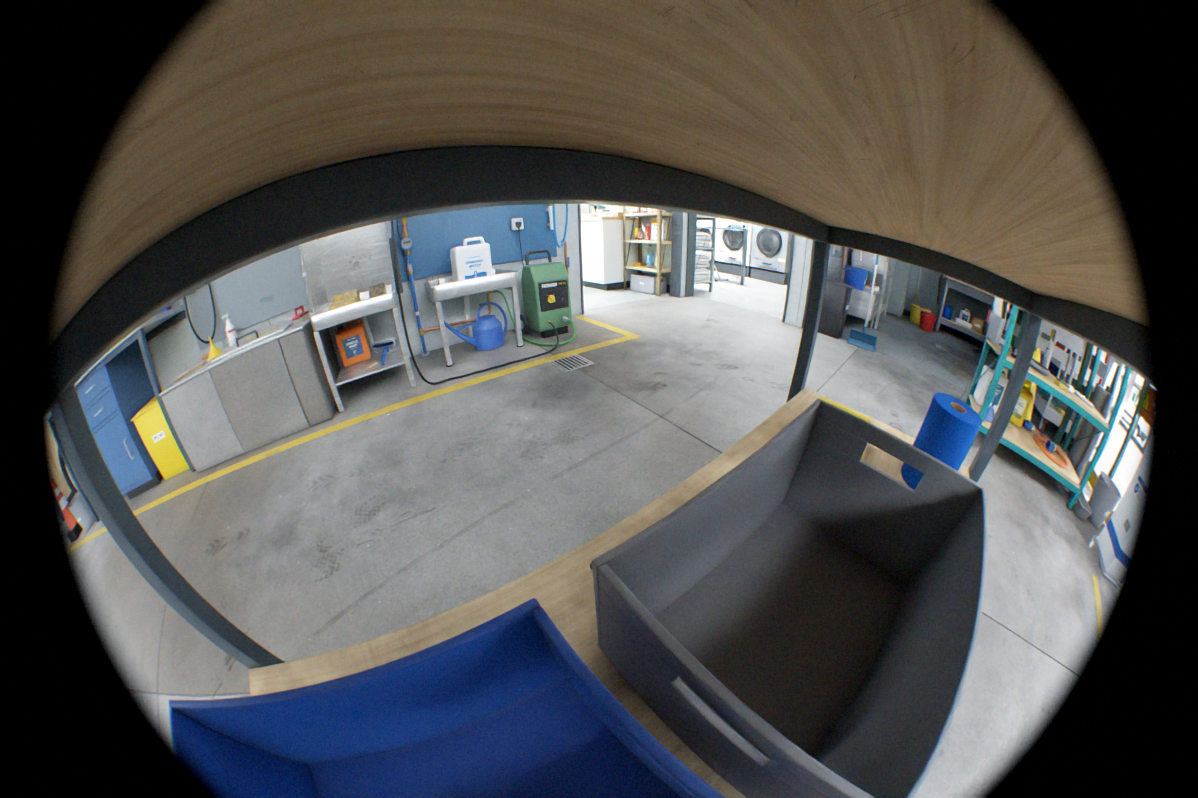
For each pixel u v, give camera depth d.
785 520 0.456
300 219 0.133
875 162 0.135
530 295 2.068
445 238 1.818
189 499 0.574
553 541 0.753
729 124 0.152
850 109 0.082
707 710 0.140
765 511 0.435
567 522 0.810
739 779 0.117
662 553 0.258
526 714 0.225
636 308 2.907
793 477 0.463
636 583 0.257
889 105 0.061
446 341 1.726
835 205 0.351
